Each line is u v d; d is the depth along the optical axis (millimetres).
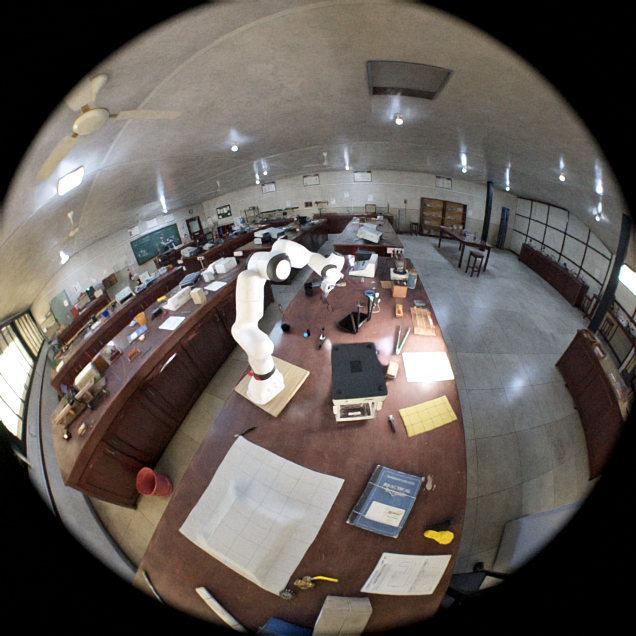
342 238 3501
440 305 2822
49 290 1863
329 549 280
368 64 464
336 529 355
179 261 4489
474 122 853
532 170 1132
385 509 384
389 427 698
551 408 776
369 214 7130
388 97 944
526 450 651
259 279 667
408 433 650
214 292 2069
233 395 918
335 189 7345
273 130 1857
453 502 324
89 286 3810
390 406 785
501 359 1658
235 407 855
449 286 3322
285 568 200
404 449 595
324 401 862
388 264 2205
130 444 812
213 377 2080
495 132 810
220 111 976
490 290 3040
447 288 3263
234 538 281
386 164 5018
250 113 1204
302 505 452
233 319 2369
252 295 658
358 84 782
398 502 396
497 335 2004
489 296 2860
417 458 546
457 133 1350
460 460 468
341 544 295
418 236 7031
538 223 3301
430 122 1303
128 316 2406
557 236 2386
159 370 1294
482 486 647
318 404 851
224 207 9146
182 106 634
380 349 1102
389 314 1378
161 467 1023
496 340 1935
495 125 668
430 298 3030
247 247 3836
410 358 1003
